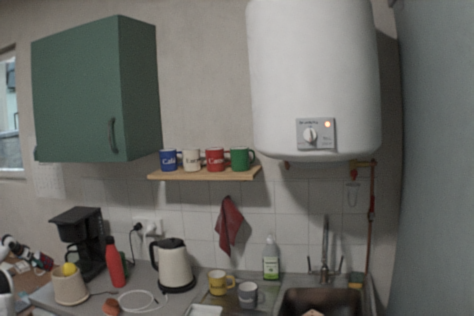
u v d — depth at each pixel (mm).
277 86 987
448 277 639
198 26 1458
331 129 933
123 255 1557
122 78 1273
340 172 1406
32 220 2005
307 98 945
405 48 1063
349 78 926
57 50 1322
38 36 1728
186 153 1435
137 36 1361
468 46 515
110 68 1259
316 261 1495
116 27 1221
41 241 2017
